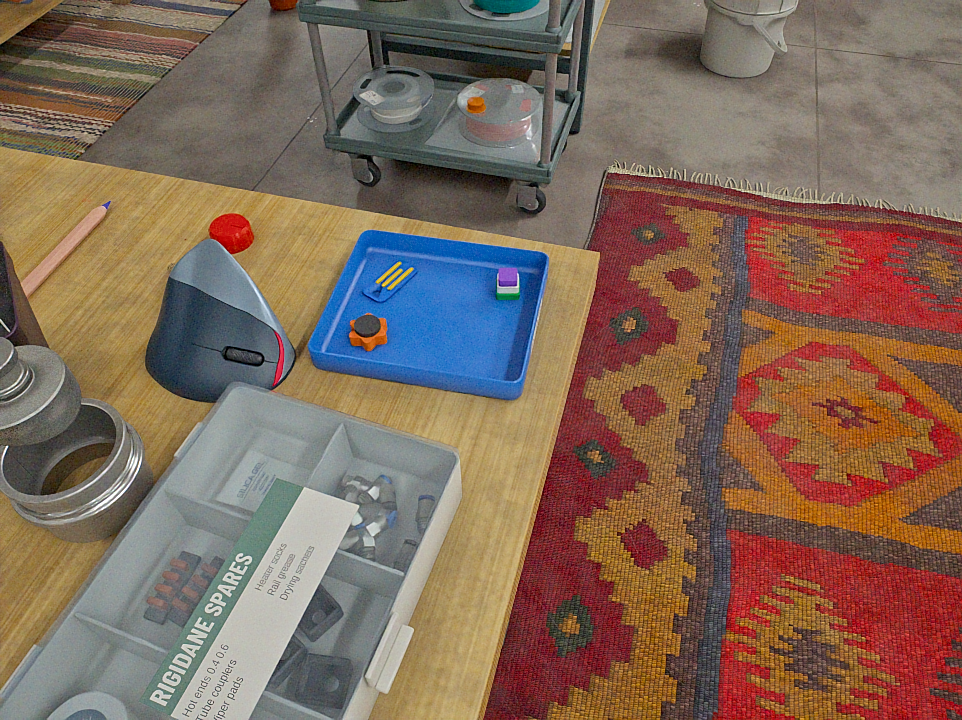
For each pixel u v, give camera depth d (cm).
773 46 205.9
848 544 120.1
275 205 62.6
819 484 127.5
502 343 51.6
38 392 35.8
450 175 188.7
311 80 220.9
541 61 186.7
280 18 247.9
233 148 198.4
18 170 66.6
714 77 218.0
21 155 68.2
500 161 164.1
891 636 110.6
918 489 126.5
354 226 60.6
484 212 178.7
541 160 161.5
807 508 124.4
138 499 43.2
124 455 41.2
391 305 54.2
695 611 113.4
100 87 219.4
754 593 115.0
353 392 49.4
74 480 45.3
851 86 213.3
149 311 54.7
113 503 40.6
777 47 206.1
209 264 48.6
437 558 41.5
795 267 163.2
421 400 48.8
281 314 54.2
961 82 213.7
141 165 194.0
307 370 50.7
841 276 161.1
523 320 53.0
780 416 137.2
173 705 31.8
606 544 121.0
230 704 31.8
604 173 188.1
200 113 210.1
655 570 117.9
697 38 233.7
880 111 204.5
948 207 176.8
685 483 127.8
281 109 210.7
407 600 37.3
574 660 109.0
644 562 118.8
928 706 104.2
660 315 154.2
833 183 183.7
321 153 196.1
